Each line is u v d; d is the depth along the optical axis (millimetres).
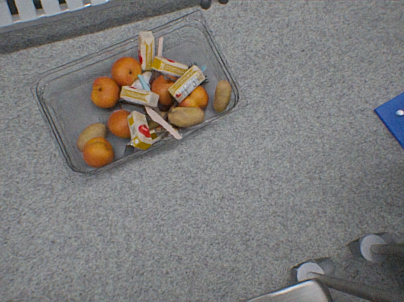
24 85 1174
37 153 1131
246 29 1252
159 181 1131
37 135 1143
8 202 1098
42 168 1123
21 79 1178
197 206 1120
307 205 1137
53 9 1057
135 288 1064
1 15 1045
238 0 1273
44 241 1079
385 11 1287
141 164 1139
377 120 1205
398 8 1291
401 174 1171
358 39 1262
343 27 1269
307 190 1147
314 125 1192
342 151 1178
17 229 1083
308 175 1157
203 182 1136
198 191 1130
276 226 1119
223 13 1261
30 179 1114
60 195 1108
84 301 1051
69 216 1097
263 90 1210
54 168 1124
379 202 1150
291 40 1251
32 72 1184
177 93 1061
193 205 1120
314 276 905
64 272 1064
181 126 1086
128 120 1048
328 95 1216
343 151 1178
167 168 1140
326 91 1219
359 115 1206
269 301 831
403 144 1178
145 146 1023
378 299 618
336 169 1165
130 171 1133
